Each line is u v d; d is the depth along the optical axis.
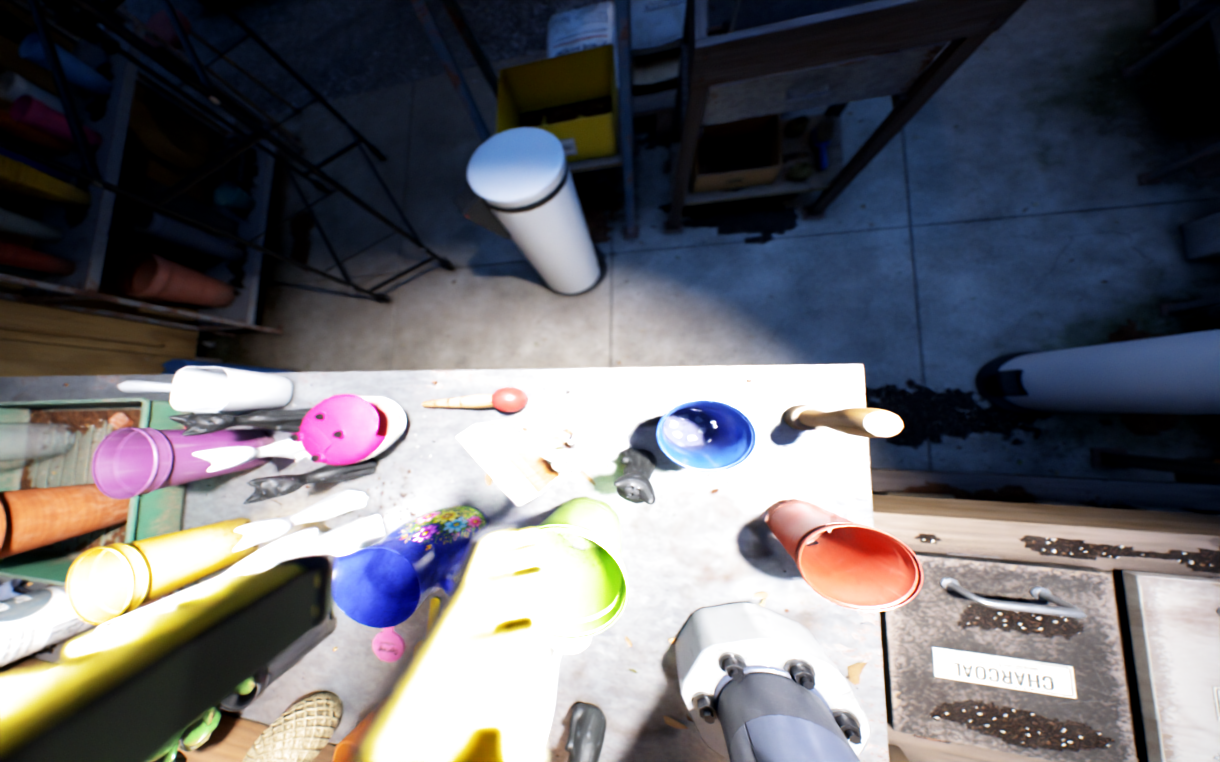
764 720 0.193
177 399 0.355
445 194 1.437
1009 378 0.885
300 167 1.646
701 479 0.294
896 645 0.333
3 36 1.062
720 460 0.231
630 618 0.295
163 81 1.027
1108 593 0.303
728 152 1.047
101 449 0.314
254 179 1.506
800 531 0.219
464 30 0.774
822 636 0.263
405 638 0.340
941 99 1.055
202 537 0.347
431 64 1.538
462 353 1.337
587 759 0.251
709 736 0.231
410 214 1.467
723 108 0.732
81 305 1.213
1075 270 0.936
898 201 1.052
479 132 0.863
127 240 1.250
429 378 0.366
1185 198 0.900
